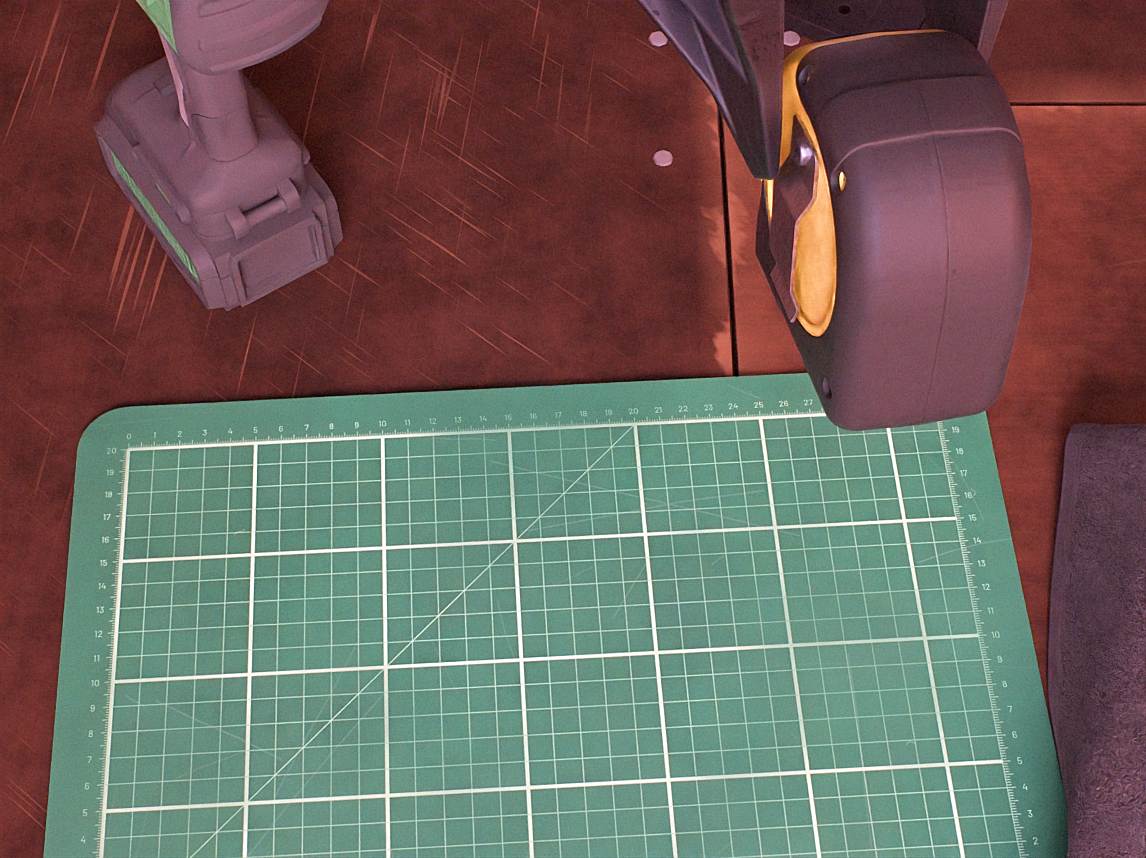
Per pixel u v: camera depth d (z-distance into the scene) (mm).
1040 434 741
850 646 692
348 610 699
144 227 794
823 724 676
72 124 823
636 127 821
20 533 719
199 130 706
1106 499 697
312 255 770
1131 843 617
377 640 693
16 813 662
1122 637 655
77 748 672
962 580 705
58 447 739
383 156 813
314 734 674
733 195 802
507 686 684
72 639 693
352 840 654
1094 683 652
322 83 834
